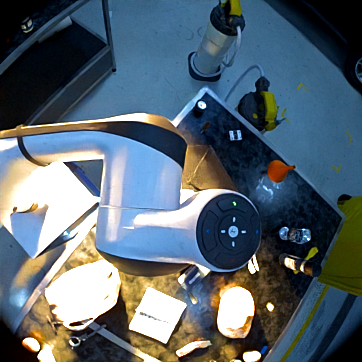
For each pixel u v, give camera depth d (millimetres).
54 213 877
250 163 998
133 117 209
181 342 825
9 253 1383
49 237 860
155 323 806
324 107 2251
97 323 761
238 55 2051
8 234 1398
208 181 928
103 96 1687
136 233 187
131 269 197
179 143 223
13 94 1230
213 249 166
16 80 1242
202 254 166
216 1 2094
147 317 801
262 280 942
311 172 2083
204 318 860
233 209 178
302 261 835
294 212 1024
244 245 176
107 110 1681
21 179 228
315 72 2296
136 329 781
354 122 2358
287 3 2388
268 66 2126
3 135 196
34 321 704
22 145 196
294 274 985
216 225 169
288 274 977
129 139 203
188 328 839
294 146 2069
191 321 846
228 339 872
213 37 1453
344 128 2293
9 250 1386
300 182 1054
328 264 1662
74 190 909
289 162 1052
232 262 170
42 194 808
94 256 793
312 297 1922
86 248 790
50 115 1398
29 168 228
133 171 197
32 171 239
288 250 992
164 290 838
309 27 2411
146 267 197
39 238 849
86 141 211
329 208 1083
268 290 943
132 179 196
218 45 1502
